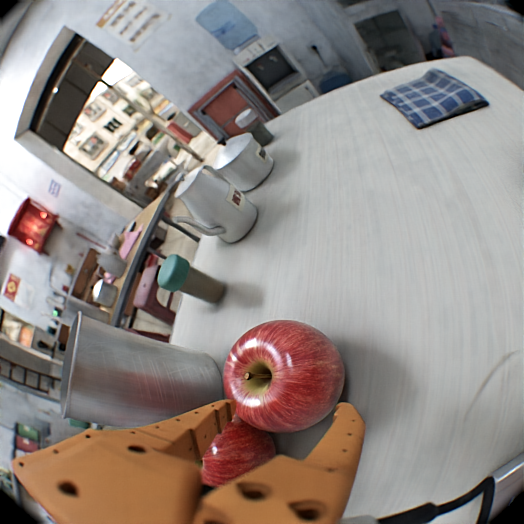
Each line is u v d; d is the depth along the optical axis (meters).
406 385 0.106
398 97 0.220
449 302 0.112
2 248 1.186
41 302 1.611
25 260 1.501
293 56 1.209
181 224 2.508
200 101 1.355
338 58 1.221
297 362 0.099
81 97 1.987
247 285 0.246
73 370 0.093
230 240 0.294
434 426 0.077
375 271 0.161
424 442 0.074
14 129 0.906
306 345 0.106
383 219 0.176
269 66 1.115
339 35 0.878
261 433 0.121
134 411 0.119
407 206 0.165
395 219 0.168
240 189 0.353
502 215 0.099
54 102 1.803
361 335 0.145
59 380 2.193
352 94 0.308
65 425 1.174
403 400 0.101
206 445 0.060
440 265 0.127
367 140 0.233
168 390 0.148
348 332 0.152
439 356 0.100
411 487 0.056
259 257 0.256
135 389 0.126
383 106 0.243
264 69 1.130
